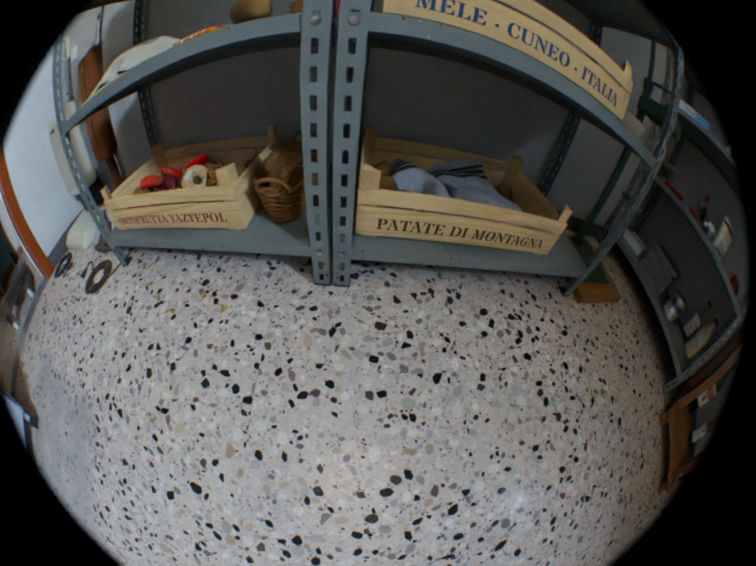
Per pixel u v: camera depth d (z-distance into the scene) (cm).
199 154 60.2
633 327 51.1
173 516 15.4
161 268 53.1
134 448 22.0
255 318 47.7
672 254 48.7
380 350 46.0
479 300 55.9
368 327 49.2
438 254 48.0
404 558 18.1
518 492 25.2
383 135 65.2
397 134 64.8
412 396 40.1
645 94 20.0
